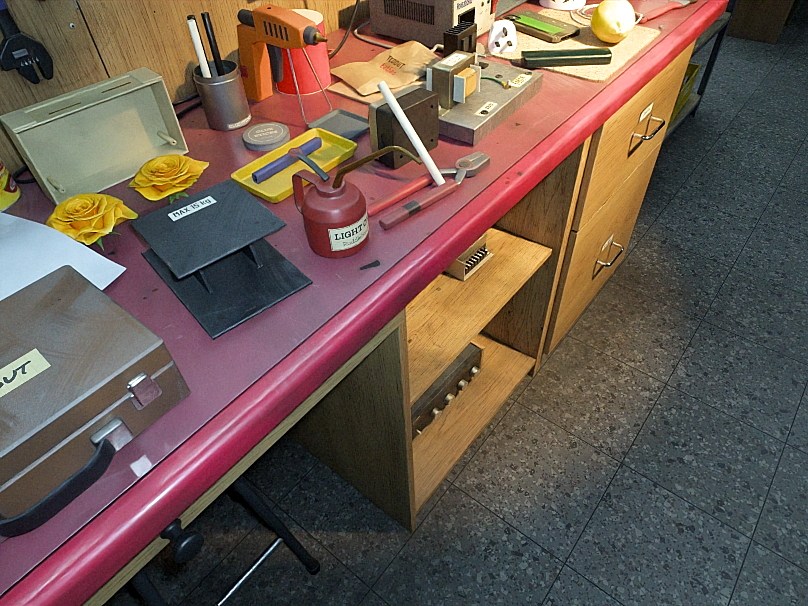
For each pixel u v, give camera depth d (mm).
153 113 780
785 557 1173
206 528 1261
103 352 432
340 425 1116
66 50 766
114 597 1164
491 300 1103
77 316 462
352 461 1205
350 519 1264
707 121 2514
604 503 1270
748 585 1137
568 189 1093
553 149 772
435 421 1349
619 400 1467
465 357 1365
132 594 1147
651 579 1152
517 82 860
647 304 1713
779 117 2517
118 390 426
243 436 471
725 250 1880
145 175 666
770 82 2773
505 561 1187
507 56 993
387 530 1244
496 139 793
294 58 875
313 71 826
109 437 427
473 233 668
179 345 534
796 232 1934
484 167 733
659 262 1848
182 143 790
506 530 1234
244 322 553
